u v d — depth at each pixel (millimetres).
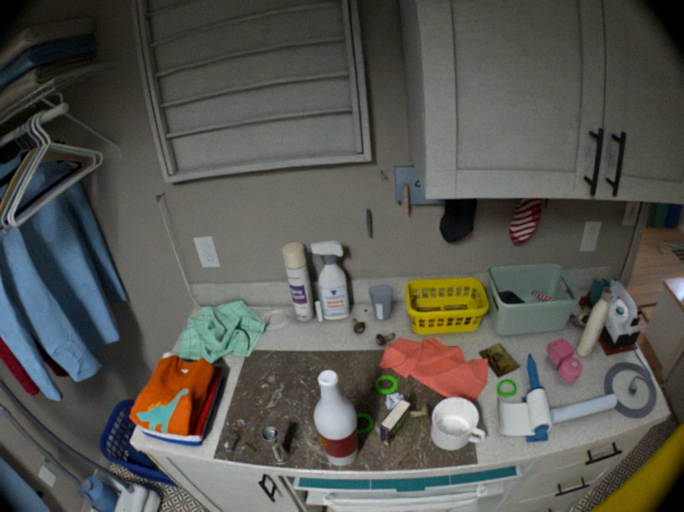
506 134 594
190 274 1238
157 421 748
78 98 892
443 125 594
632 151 559
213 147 968
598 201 947
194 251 1183
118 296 1289
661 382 1514
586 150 574
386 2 732
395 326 1100
